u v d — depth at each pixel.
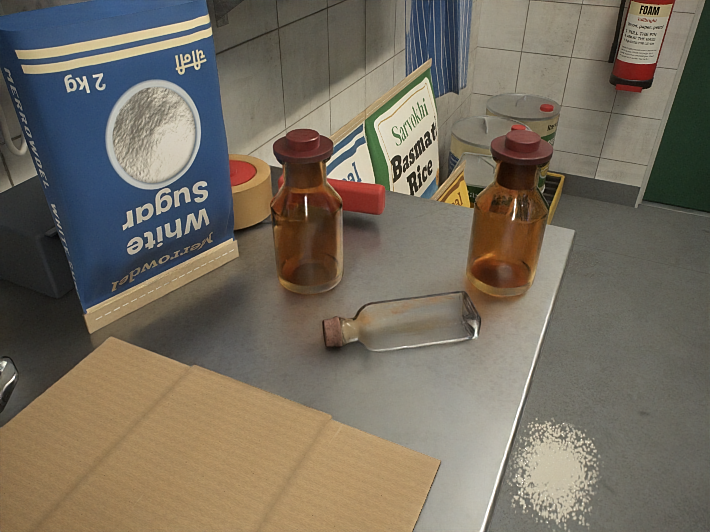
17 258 0.572
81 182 0.445
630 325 1.911
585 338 1.860
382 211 0.692
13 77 0.408
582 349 1.818
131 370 0.492
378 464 0.415
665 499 1.393
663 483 1.429
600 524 1.341
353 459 0.419
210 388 0.475
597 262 2.208
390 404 0.470
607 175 2.533
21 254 0.565
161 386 0.477
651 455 1.496
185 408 0.458
